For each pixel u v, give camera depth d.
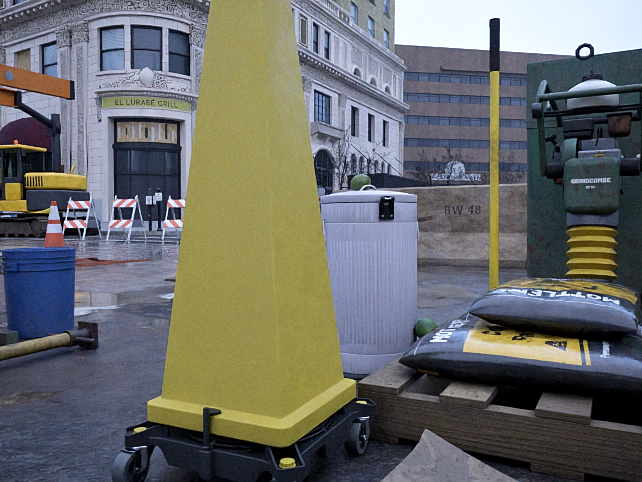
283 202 1.020
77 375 1.784
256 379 0.974
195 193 1.057
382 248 1.695
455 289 3.793
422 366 1.272
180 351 1.051
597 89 2.070
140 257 7.272
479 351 1.223
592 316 1.245
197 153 1.061
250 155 1.007
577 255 2.229
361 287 1.702
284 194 1.026
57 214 6.424
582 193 2.181
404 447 1.204
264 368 0.968
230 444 1.013
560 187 2.876
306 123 1.131
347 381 1.173
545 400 1.122
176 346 1.056
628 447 1.003
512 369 1.177
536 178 2.930
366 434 1.177
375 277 1.696
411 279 1.760
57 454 1.182
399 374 1.317
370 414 1.181
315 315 1.092
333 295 1.756
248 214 1.001
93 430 1.316
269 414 0.958
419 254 5.774
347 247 1.713
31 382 1.711
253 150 1.005
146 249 9.182
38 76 2.425
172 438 1.033
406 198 1.727
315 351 1.079
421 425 1.189
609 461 1.019
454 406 1.153
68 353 2.079
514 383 1.192
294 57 1.110
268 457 0.936
